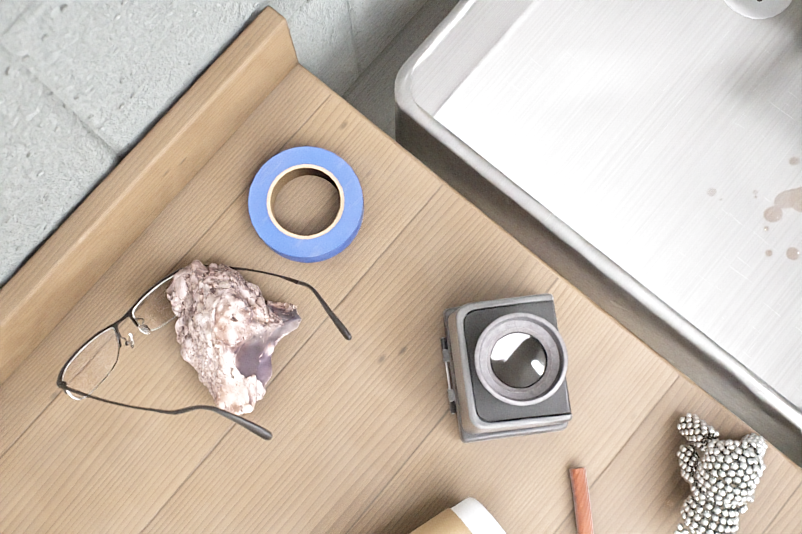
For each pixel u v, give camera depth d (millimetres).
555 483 590
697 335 607
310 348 605
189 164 601
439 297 611
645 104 791
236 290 573
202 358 569
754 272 765
